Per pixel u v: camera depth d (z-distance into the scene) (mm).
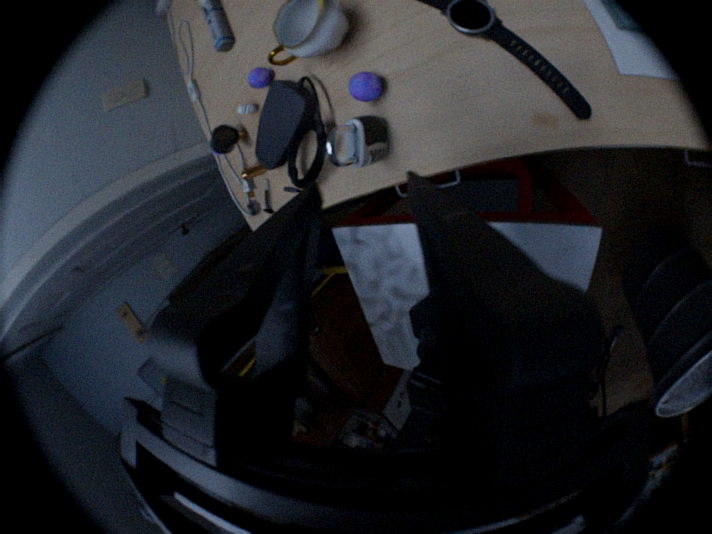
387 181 263
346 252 468
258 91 258
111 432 482
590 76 71
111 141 206
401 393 1812
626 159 467
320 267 1765
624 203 585
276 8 147
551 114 122
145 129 266
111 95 161
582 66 69
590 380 1211
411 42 142
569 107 101
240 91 271
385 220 402
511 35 88
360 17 138
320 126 228
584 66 68
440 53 139
